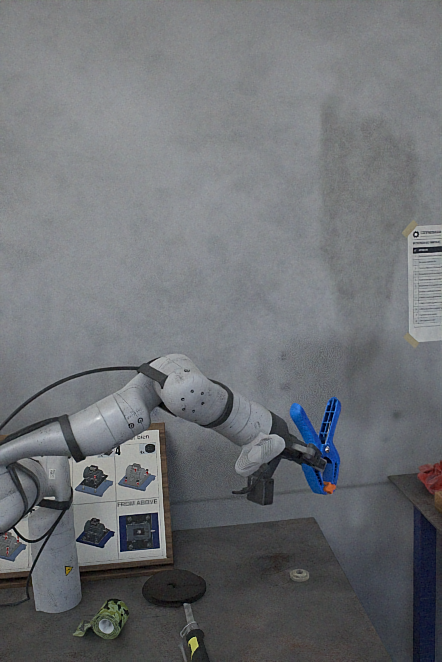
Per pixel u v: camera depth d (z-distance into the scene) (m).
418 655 1.607
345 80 1.474
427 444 1.630
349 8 1.451
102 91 1.424
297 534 1.536
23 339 1.488
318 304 1.547
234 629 1.170
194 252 1.498
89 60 1.411
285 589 1.296
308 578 1.333
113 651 1.123
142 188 1.464
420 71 1.488
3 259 1.456
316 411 1.586
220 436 1.571
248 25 1.434
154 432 1.504
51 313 1.485
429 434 1.627
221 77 1.445
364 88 1.481
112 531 1.412
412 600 1.693
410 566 1.677
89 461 1.469
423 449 1.631
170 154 1.460
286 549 1.464
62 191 1.447
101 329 1.503
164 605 1.255
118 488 1.449
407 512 1.653
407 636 1.709
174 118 1.449
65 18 1.393
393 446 1.621
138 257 1.487
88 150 1.440
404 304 1.569
